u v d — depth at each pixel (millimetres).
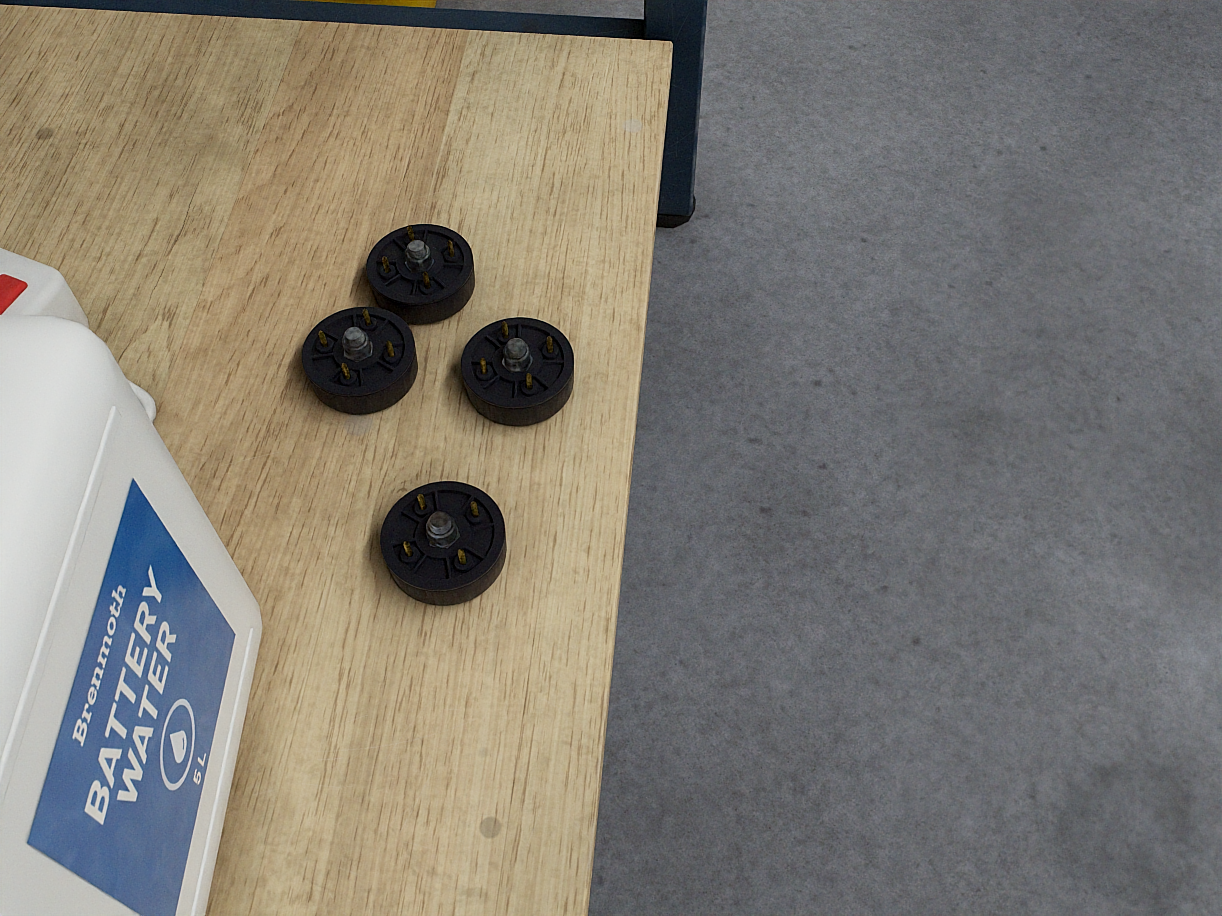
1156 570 734
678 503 762
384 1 948
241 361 602
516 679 506
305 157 685
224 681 454
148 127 699
